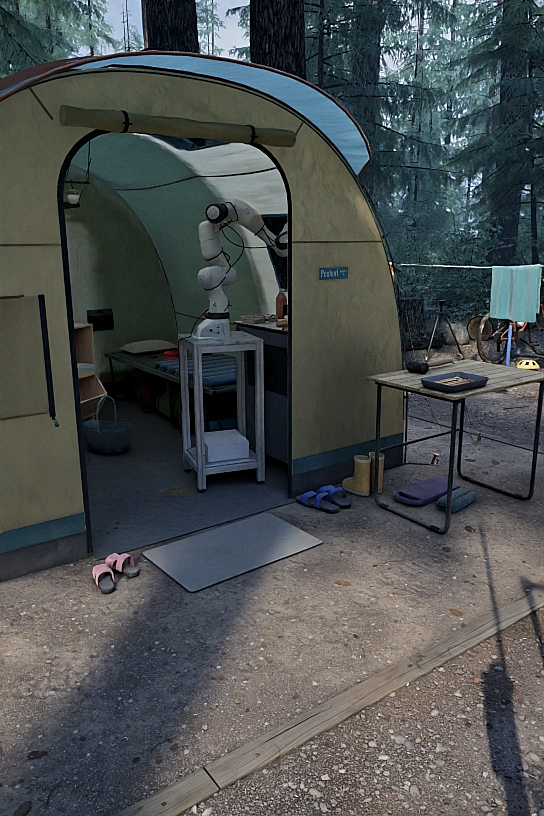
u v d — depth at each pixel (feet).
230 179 13.433
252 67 8.315
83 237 17.949
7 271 8.075
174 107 8.921
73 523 9.259
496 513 10.929
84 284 18.233
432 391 9.678
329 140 10.591
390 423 12.827
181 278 18.759
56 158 8.160
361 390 12.162
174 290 19.576
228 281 11.699
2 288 8.079
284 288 14.789
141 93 8.629
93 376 16.009
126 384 19.595
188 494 11.792
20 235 8.097
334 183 10.826
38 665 7.100
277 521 10.635
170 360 16.335
